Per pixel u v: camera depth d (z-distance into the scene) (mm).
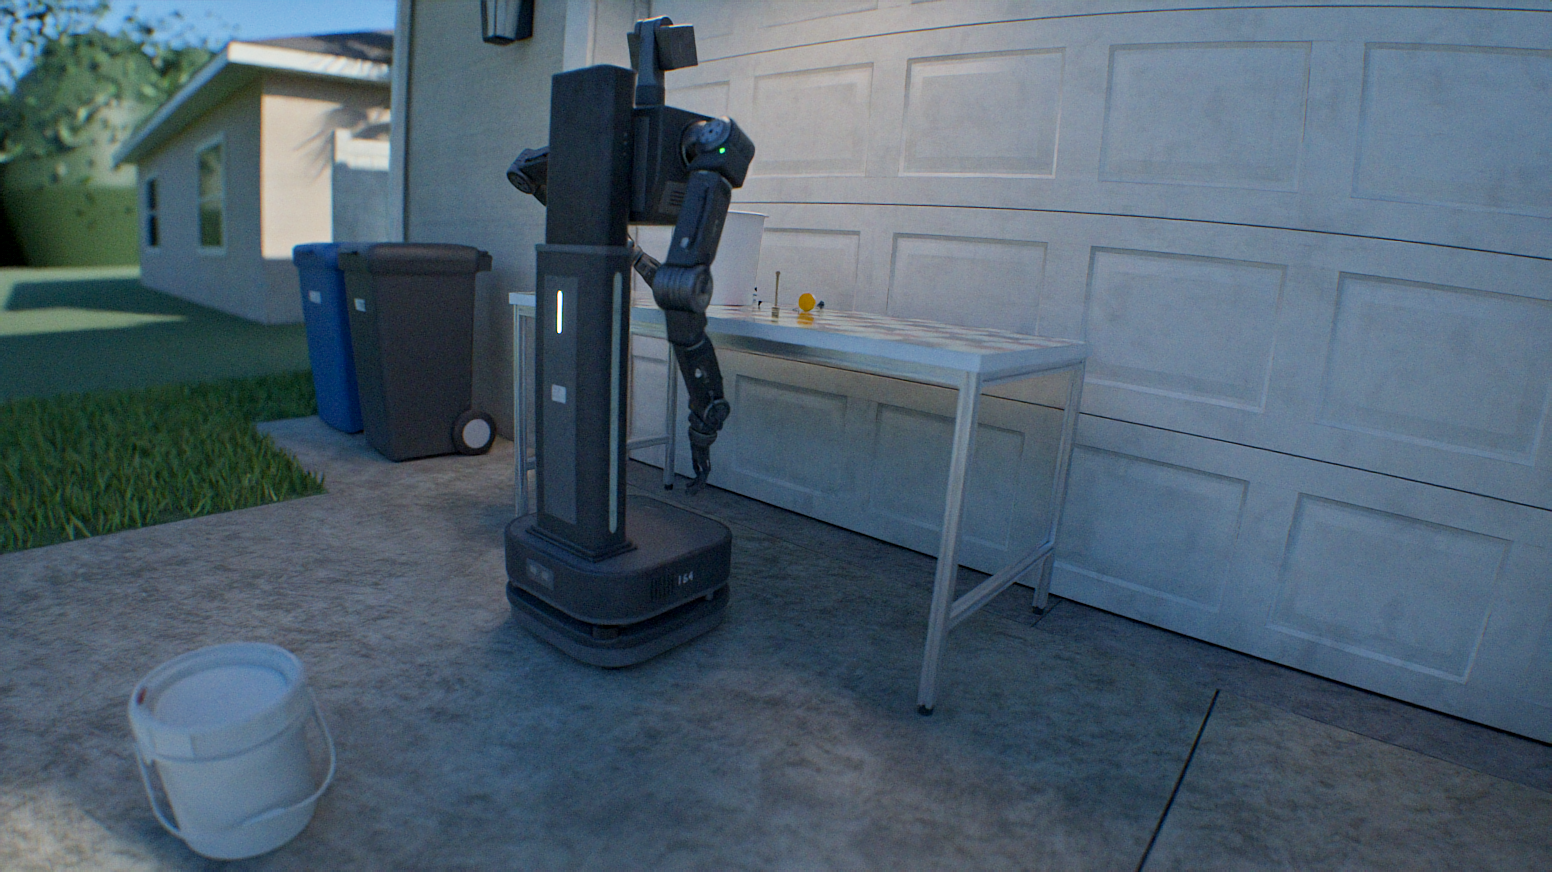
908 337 1530
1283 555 1704
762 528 2543
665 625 1603
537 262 1522
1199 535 1835
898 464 2395
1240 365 1715
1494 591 1402
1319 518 1641
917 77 2150
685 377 1549
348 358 3212
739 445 2833
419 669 1517
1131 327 1874
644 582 1529
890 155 2244
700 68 2678
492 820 1115
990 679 1664
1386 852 1080
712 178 1407
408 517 2374
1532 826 1099
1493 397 1363
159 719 906
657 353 3036
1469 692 1448
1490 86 1266
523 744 1316
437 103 3534
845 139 2337
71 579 1665
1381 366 1508
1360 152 1469
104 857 880
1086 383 1973
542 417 1585
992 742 1426
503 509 2528
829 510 2598
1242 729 1471
